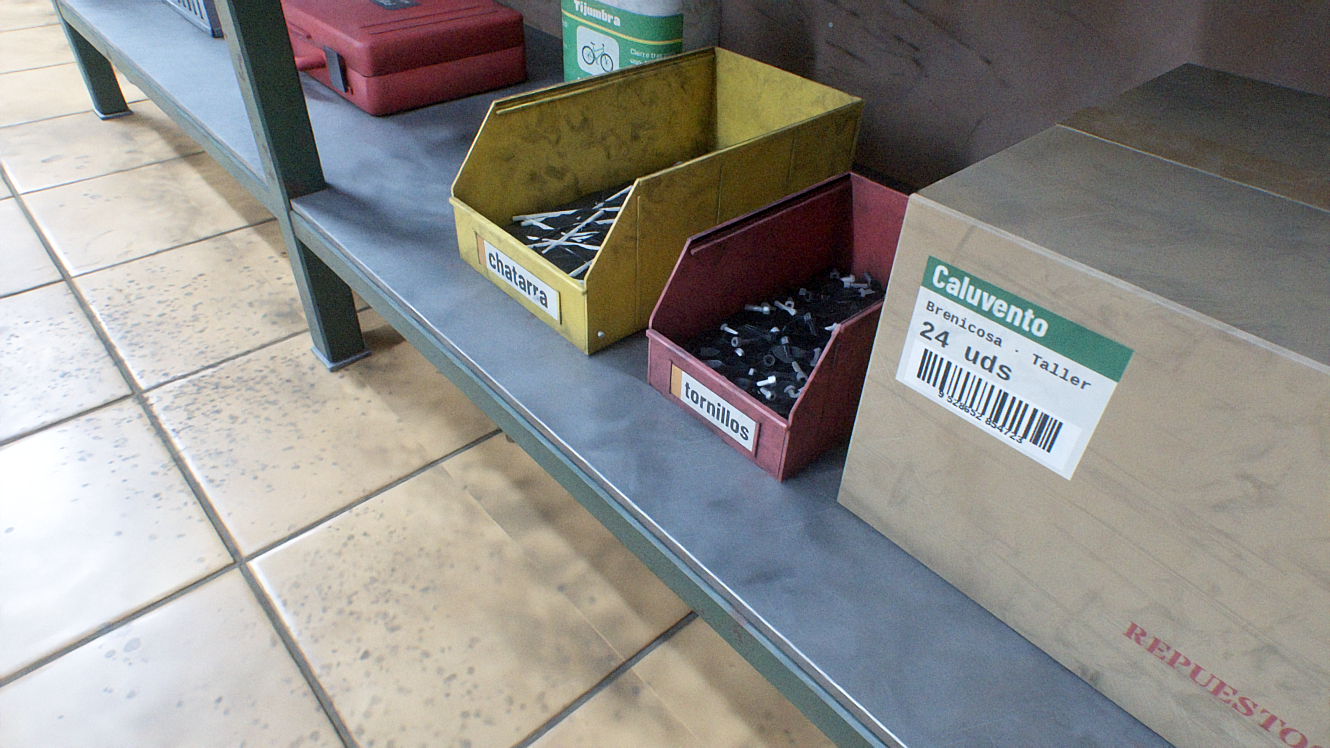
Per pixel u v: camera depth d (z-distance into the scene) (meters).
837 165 0.822
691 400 0.637
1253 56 0.719
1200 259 0.388
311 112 1.114
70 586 0.791
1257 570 0.375
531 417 0.649
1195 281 0.372
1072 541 0.445
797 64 1.089
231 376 1.044
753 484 0.594
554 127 0.821
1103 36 0.801
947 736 0.450
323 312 1.012
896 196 0.698
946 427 0.479
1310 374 0.328
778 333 0.672
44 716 0.690
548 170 0.842
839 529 0.563
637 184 0.644
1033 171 0.461
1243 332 0.342
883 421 0.515
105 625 0.759
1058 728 0.456
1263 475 0.357
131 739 0.677
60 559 0.815
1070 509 0.437
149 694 0.708
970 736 0.450
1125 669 0.452
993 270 0.415
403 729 0.690
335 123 1.087
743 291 0.703
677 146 0.953
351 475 0.916
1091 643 0.463
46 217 1.347
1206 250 0.395
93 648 0.740
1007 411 0.443
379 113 1.101
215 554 0.825
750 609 0.511
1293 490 0.350
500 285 0.780
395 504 0.885
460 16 1.145
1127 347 0.379
